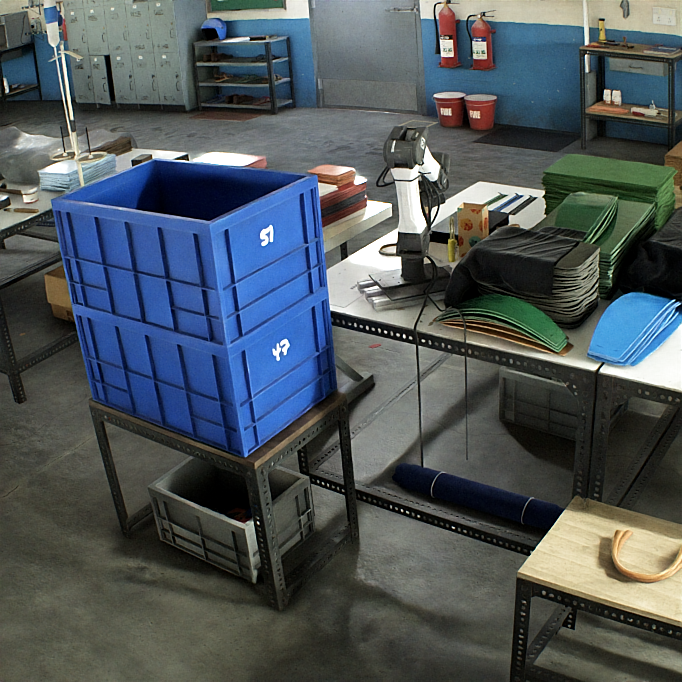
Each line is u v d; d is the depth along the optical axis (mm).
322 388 2510
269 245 2215
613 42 6372
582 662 2198
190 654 2349
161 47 8713
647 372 2037
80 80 9642
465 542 2710
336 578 2610
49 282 4402
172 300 2211
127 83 9213
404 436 3281
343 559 2687
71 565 2721
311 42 8225
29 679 2257
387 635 2375
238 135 7758
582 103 6450
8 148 4436
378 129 7530
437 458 3136
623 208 2661
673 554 1886
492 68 7187
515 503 2753
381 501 2684
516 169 6201
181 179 2565
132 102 9285
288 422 2412
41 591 2606
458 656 2276
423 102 7813
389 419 3394
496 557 2631
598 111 6451
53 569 2704
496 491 2809
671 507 2744
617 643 2242
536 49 6969
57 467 3245
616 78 6672
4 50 10250
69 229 2337
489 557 2635
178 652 2358
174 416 2412
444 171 2630
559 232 2428
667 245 2326
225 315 2114
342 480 2773
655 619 1732
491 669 2219
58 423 3538
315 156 6877
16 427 3528
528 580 1897
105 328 2439
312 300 2383
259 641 2386
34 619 2488
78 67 9571
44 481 3164
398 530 2794
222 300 2095
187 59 8735
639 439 3115
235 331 2176
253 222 2149
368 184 6099
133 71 9087
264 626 2441
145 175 2580
